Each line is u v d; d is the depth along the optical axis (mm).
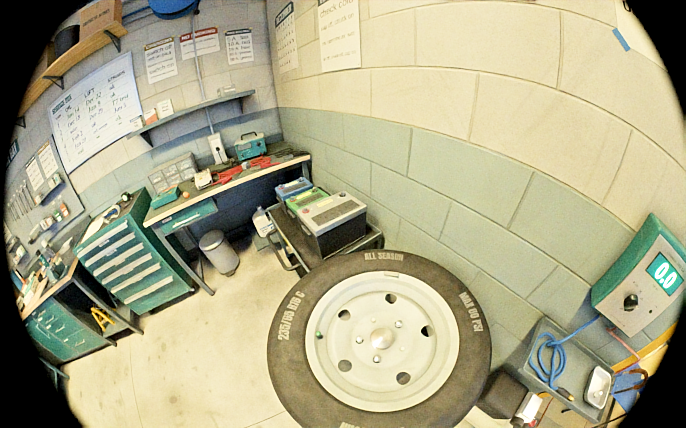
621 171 137
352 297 618
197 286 1363
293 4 701
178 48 735
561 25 114
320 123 1046
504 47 253
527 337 443
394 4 380
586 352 198
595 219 219
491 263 530
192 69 901
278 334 463
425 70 450
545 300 374
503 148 383
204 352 908
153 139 950
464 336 422
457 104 432
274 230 1079
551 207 321
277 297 1342
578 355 212
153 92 786
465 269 634
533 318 418
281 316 513
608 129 140
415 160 642
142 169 972
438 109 485
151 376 602
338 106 850
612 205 173
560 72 182
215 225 1630
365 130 780
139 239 797
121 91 583
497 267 513
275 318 515
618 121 110
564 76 179
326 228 749
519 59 243
